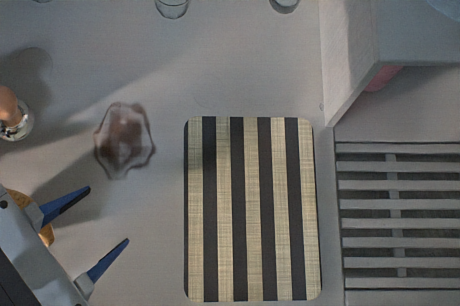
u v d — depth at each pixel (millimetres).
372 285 928
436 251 1010
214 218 921
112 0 987
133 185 921
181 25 991
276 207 936
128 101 951
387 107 998
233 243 915
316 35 1014
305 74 996
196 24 995
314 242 930
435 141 994
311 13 1023
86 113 939
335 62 921
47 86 942
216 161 942
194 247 907
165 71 970
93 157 924
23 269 474
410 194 1028
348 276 984
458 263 951
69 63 955
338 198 964
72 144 925
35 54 952
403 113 999
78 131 931
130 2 990
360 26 807
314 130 975
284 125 968
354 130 983
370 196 1019
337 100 909
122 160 927
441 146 994
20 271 472
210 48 988
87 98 945
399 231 963
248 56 992
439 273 1002
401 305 925
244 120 963
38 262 480
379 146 982
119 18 982
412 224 958
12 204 492
